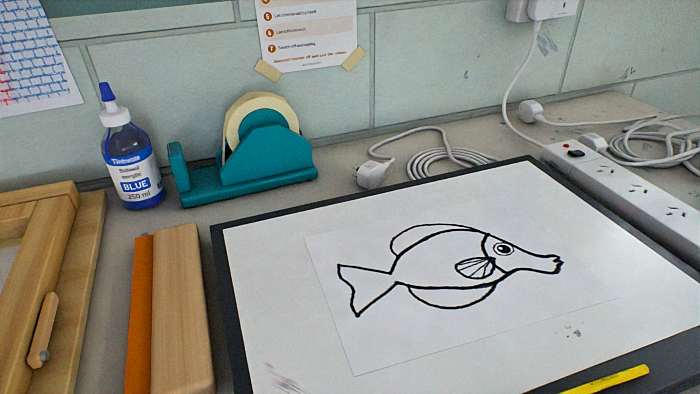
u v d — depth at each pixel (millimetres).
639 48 876
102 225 577
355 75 706
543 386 352
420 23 694
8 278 441
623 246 483
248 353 385
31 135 596
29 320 398
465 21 718
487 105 828
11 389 346
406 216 539
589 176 583
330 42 661
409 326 403
